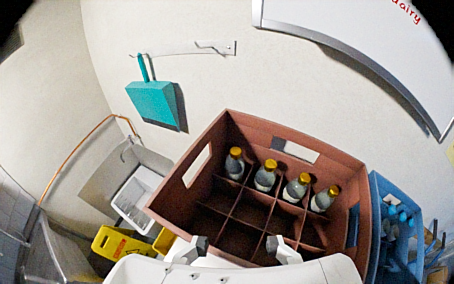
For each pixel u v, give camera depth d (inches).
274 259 14.38
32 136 10.64
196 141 11.06
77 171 27.05
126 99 24.41
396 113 5.54
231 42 9.87
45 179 16.65
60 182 21.76
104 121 31.09
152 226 38.59
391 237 8.99
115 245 28.39
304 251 13.25
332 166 12.28
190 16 8.56
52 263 13.78
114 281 2.51
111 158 38.18
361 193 9.04
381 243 9.94
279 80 11.20
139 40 12.26
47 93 10.97
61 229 20.87
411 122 4.40
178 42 11.43
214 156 15.40
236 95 14.71
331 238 11.20
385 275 6.93
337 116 10.48
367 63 4.16
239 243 15.79
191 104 18.64
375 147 9.47
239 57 11.06
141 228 39.07
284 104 12.86
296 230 13.81
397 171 8.46
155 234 41.55
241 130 14.92
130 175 48.77
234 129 15.25
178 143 27.86
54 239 14.52
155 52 13.28
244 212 18.09
